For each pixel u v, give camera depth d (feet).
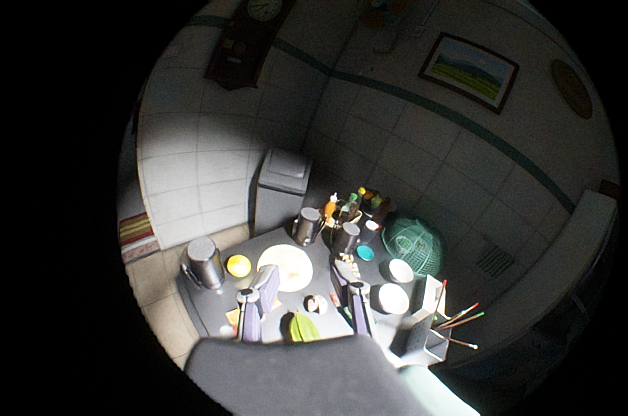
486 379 1.816
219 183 2.860
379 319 1.379
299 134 4.248
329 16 2.320
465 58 2.196
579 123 1.239
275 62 2.356
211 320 0.638
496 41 1.746
